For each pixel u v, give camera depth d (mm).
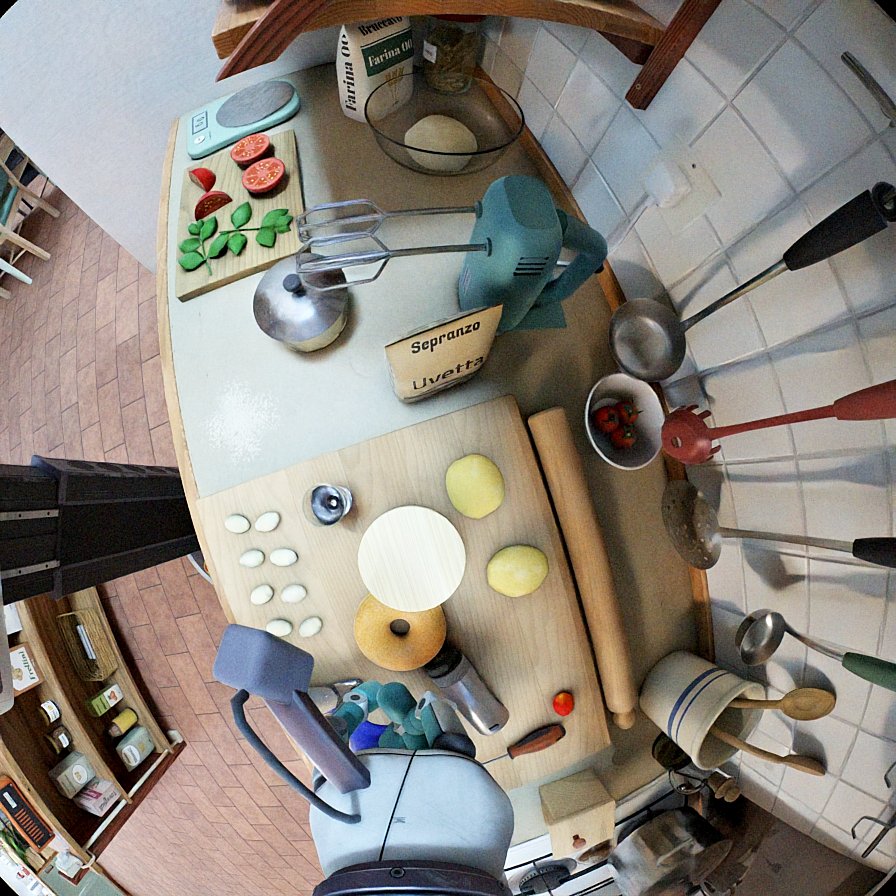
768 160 155
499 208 244
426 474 384
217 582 368
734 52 110
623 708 364
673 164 241
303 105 429
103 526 458
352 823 67
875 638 140
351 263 242
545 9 137
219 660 77
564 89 320
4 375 1074
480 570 382
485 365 421
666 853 249
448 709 137
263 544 360
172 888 810
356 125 434
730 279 254
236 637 81
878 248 100
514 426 398
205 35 261
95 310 1192
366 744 323
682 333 318
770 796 229
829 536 206
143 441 1190
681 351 324
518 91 401
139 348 1213
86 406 1159
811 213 144
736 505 330
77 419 1148
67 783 398
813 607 225
